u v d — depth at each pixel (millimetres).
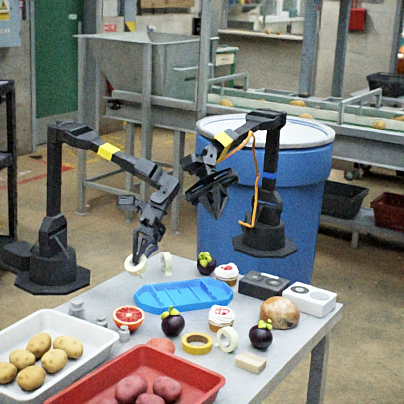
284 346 1639
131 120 4538
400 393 2861
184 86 4559
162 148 6776
